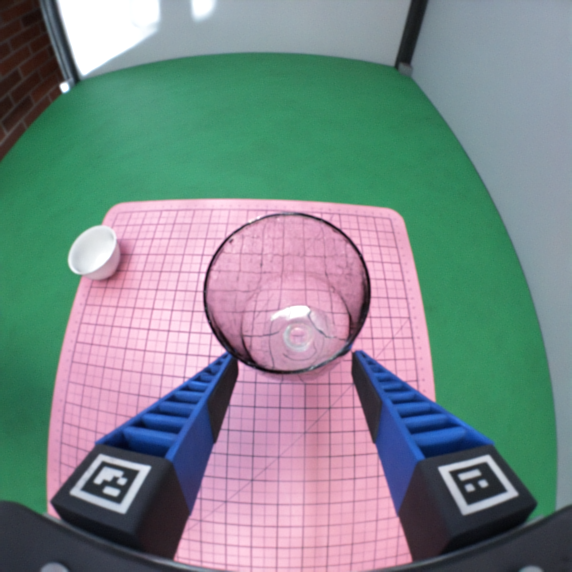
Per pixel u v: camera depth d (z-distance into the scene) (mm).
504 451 252
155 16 554
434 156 487
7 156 493
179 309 320
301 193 412
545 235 318
